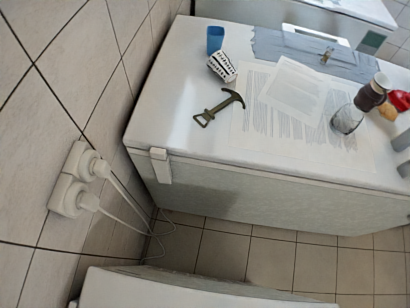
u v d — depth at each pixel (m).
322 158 0.637
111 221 0.718
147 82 0.726
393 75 0.864
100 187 0.601
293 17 1.256
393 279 1.241
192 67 0.770
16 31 0.240
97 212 0.603
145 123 0.652
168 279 0.627
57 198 0.382
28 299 0.334
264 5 1.227
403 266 1.281
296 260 1.293
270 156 0.629
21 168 0.303
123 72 0.611
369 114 0.736
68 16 0.332
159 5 0.769
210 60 0.706
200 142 0.635
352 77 0.818
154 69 0.756
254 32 0.897
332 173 0.617
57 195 0.384
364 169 0.630
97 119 0.521
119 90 0.611
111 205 0.700
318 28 1.280
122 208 0.812
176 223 1.360
